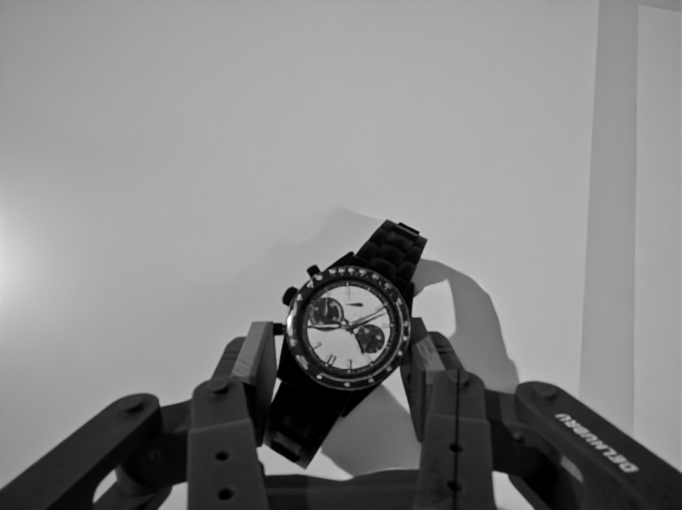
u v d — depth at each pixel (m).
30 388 0.176
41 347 0.181
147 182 0.207
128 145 0.214
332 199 0.205
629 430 0.173
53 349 0.181
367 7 0.245
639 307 0.190
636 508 0.077
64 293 0.189
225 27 0.239
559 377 0.180
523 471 0.105
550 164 0.213
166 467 0.103
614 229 0.202
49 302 0.188
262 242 0.198
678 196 0.208
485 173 0.211
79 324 0.185
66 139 0.215
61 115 0.219
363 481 0.083
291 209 0.204
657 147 0.217
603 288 0.192
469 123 0.220
